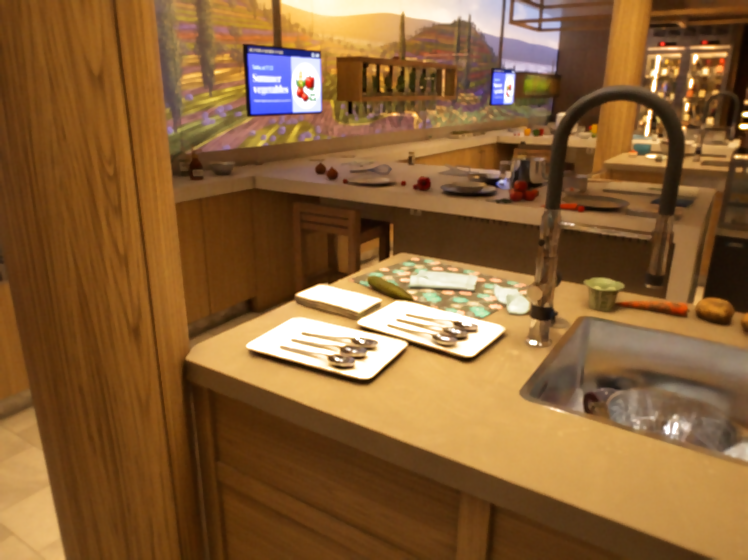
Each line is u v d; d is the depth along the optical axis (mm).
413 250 3354
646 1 4784
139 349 1062
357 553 1082
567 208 2553
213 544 1333
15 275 995
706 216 2539
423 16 5705
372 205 3757
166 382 1126
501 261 3067
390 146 5393
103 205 960
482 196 2875
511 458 858
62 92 888
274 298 3911
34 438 2419
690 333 1309
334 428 979
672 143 1007
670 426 1215
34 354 1037
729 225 2460
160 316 1086
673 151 1009
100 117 924
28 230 949
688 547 694
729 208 2908
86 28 881
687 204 2655
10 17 844
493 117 7716
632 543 731
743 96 8847
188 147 3576
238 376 1096
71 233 952
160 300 1081
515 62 8046
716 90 8639
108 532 1140
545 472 827
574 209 2539
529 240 2951
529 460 854
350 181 3313
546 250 1174
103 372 1038
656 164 4371
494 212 2720
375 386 1064
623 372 1379
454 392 1045
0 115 895
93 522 1132
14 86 875
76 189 934
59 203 934
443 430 928
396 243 3407
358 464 1018
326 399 1018
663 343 1311
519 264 3015
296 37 4222
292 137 4377
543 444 893
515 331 1312
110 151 946
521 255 2996
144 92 981
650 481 810
